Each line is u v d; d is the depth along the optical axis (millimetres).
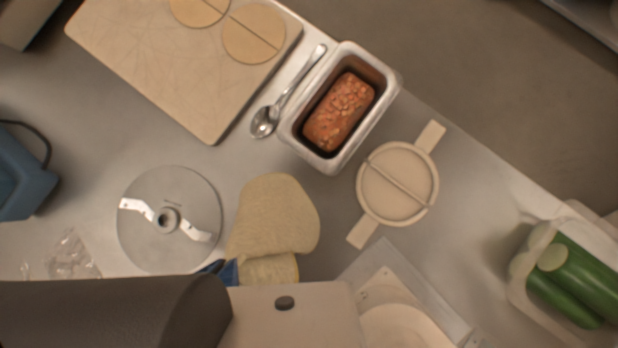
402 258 412
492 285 413
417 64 1374
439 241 422
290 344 63
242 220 261
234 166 446
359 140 377
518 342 404
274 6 450
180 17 451
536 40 1364
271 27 444
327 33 1408
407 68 1374
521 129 1324
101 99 465
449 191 429
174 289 53
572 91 1332
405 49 1384
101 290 53
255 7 448
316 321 71
